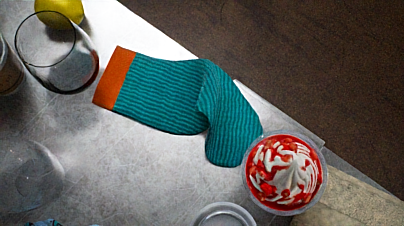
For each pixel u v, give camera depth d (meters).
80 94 0.579
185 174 0.552
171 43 0.596
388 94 1.510
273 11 1.590
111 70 0.581
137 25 0.603
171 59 0.590
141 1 1.605
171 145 0.561
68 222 0.539
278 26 1.576
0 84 0.527
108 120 0.570
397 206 0.528
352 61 1.541
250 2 1.600
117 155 0.559
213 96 0.536
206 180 0.550
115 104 0.570
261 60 1.544
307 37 1.564
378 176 1.441
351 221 0.521
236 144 0.555
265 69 1.536
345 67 1.535
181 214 0.540
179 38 1.567
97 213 0.541
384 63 1.538
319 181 0.447
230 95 0.573
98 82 0.583
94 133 0.566
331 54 1.548
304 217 0.523
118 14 0.607
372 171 1.446
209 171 0.553
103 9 0.609
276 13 1.588
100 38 0.599
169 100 0.572
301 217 0.524
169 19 1.586
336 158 0.556
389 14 1.584
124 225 0.537
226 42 1.562
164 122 0.565
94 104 0.576
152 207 0.542
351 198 0.527
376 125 1.484
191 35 1.570
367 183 0.548
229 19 1.584
